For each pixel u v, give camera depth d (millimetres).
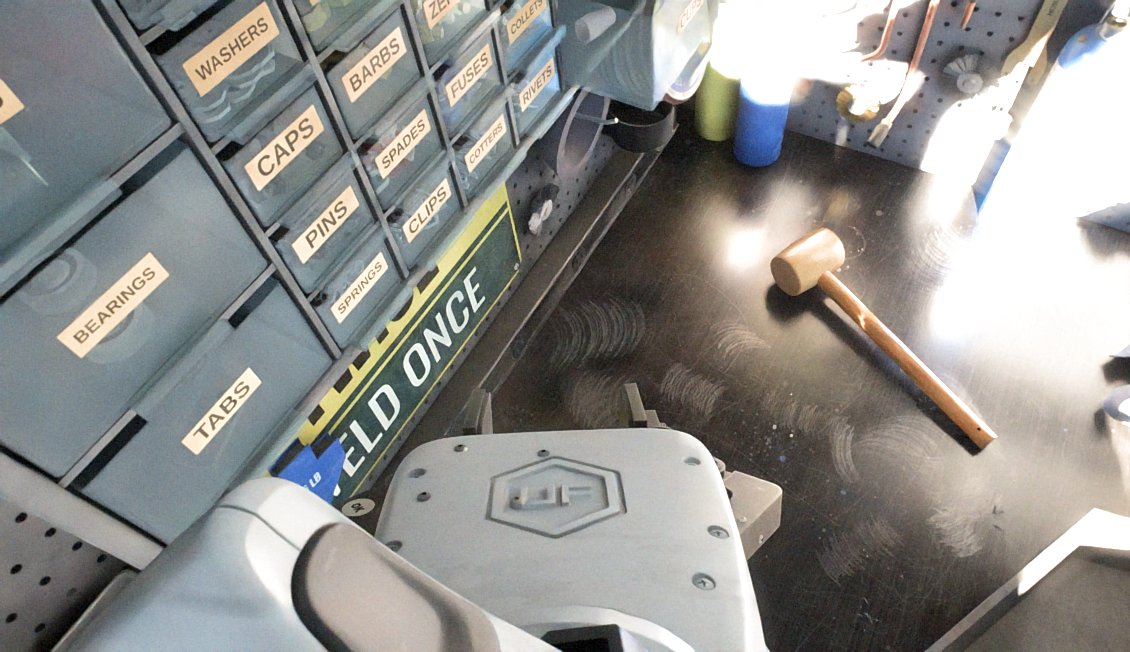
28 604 450
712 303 925
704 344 890
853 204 1001
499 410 862
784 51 900
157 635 77
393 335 694
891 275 926
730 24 936
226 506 84
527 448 214
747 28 911
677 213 1019
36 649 467
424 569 161
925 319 884
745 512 219
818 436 808
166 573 79
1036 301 885
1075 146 814
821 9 932
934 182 1011
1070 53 757
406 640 87
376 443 737
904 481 770
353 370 657
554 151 752
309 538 90
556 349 905
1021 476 763
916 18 877
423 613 93
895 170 1031
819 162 1053
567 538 168
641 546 166
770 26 875
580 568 158
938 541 732
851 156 1054
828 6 924
